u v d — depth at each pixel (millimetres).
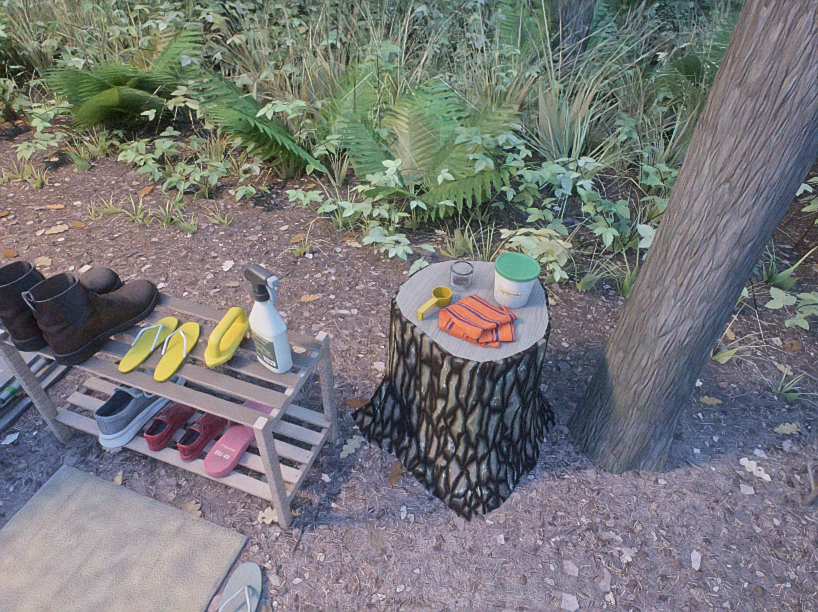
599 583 1285
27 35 3731
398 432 1511
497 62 2891
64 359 1204
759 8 846
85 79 2658
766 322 1990
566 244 1907
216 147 2820
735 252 1047
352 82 2830
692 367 1269
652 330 1226
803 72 832
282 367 1210
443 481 1426
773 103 876
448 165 2451
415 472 1485
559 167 2014
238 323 1289
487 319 1265
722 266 1072
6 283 1215
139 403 1439
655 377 1285
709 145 981
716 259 1067
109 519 1372
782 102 867
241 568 1280
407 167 2534
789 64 840
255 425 1097
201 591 1249
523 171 1935
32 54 3681
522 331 1264
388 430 1532
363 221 2438
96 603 1224
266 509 1403
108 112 2868
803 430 1632
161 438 1395
